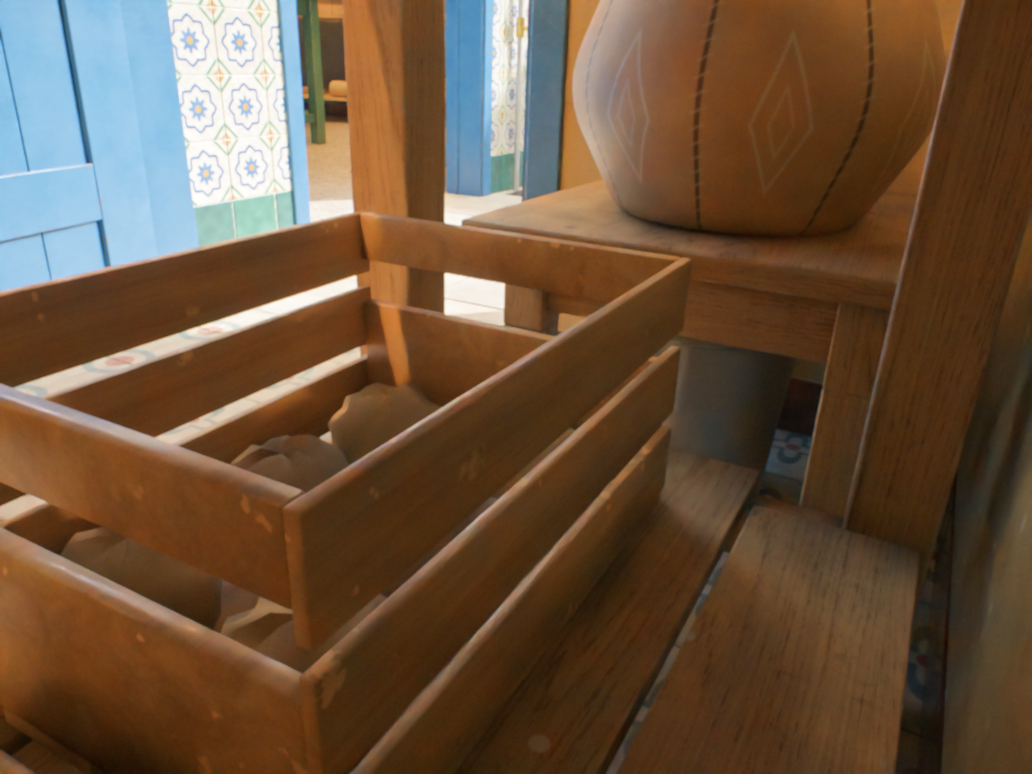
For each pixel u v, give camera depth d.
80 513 0.301
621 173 0.800
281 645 0.369
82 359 0.480
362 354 0.795
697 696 0.444
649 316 0.503
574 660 0.467
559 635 0.487
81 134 1.550
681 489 0.658
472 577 0.354
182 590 0.427
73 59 1.499
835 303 0.712
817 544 0.589
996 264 0.505
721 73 0.676
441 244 0.648
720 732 0.420
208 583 0.441
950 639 0.630
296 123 2.148
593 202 0.936
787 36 0.659
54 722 0.380
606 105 0.758
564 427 0.414
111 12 1.559
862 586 0.543
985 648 0.472
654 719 0.427
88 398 0.489
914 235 0.522
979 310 0.518
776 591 0.535
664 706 0.436
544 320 0.858
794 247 0.741
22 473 0.312
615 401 0.491
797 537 0.597
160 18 1.706
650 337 0.515
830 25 0.658
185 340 1.490
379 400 0.627
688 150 0.720
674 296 0.544
